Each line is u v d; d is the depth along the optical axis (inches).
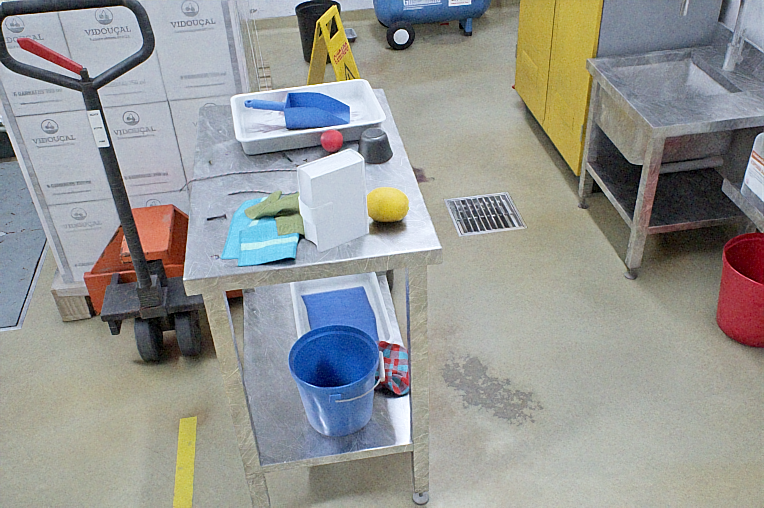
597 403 89.00
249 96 77.42
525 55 139.68
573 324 100.06
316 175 55.10
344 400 69.03
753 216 89.62
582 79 114.63
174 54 86.33
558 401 89.48
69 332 102.73
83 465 84.71
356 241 59.47
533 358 95.33
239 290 104.06
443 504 78.84
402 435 73.84
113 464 84.66
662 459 82.28
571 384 91.56
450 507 78.52
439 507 78.58
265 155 71.14
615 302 103.25
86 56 84.94
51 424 89.72
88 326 103.57
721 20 111.58
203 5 83.66
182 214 96.15
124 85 87.54
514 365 94.48
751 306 91.60
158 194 96.50
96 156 92.15
